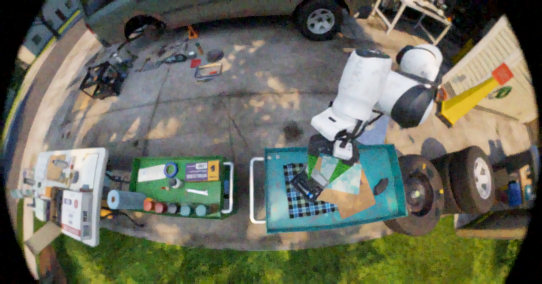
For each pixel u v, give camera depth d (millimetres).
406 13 2749
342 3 1862
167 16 1581
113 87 1835
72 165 817
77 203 646
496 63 843
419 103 220
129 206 798
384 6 2557
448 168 1060
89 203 716
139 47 2382
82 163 840
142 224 1360
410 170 1021
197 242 1336
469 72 1383
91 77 1617
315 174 475
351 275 1190
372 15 2606
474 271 931
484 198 725
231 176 959
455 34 2790
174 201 966
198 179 944
